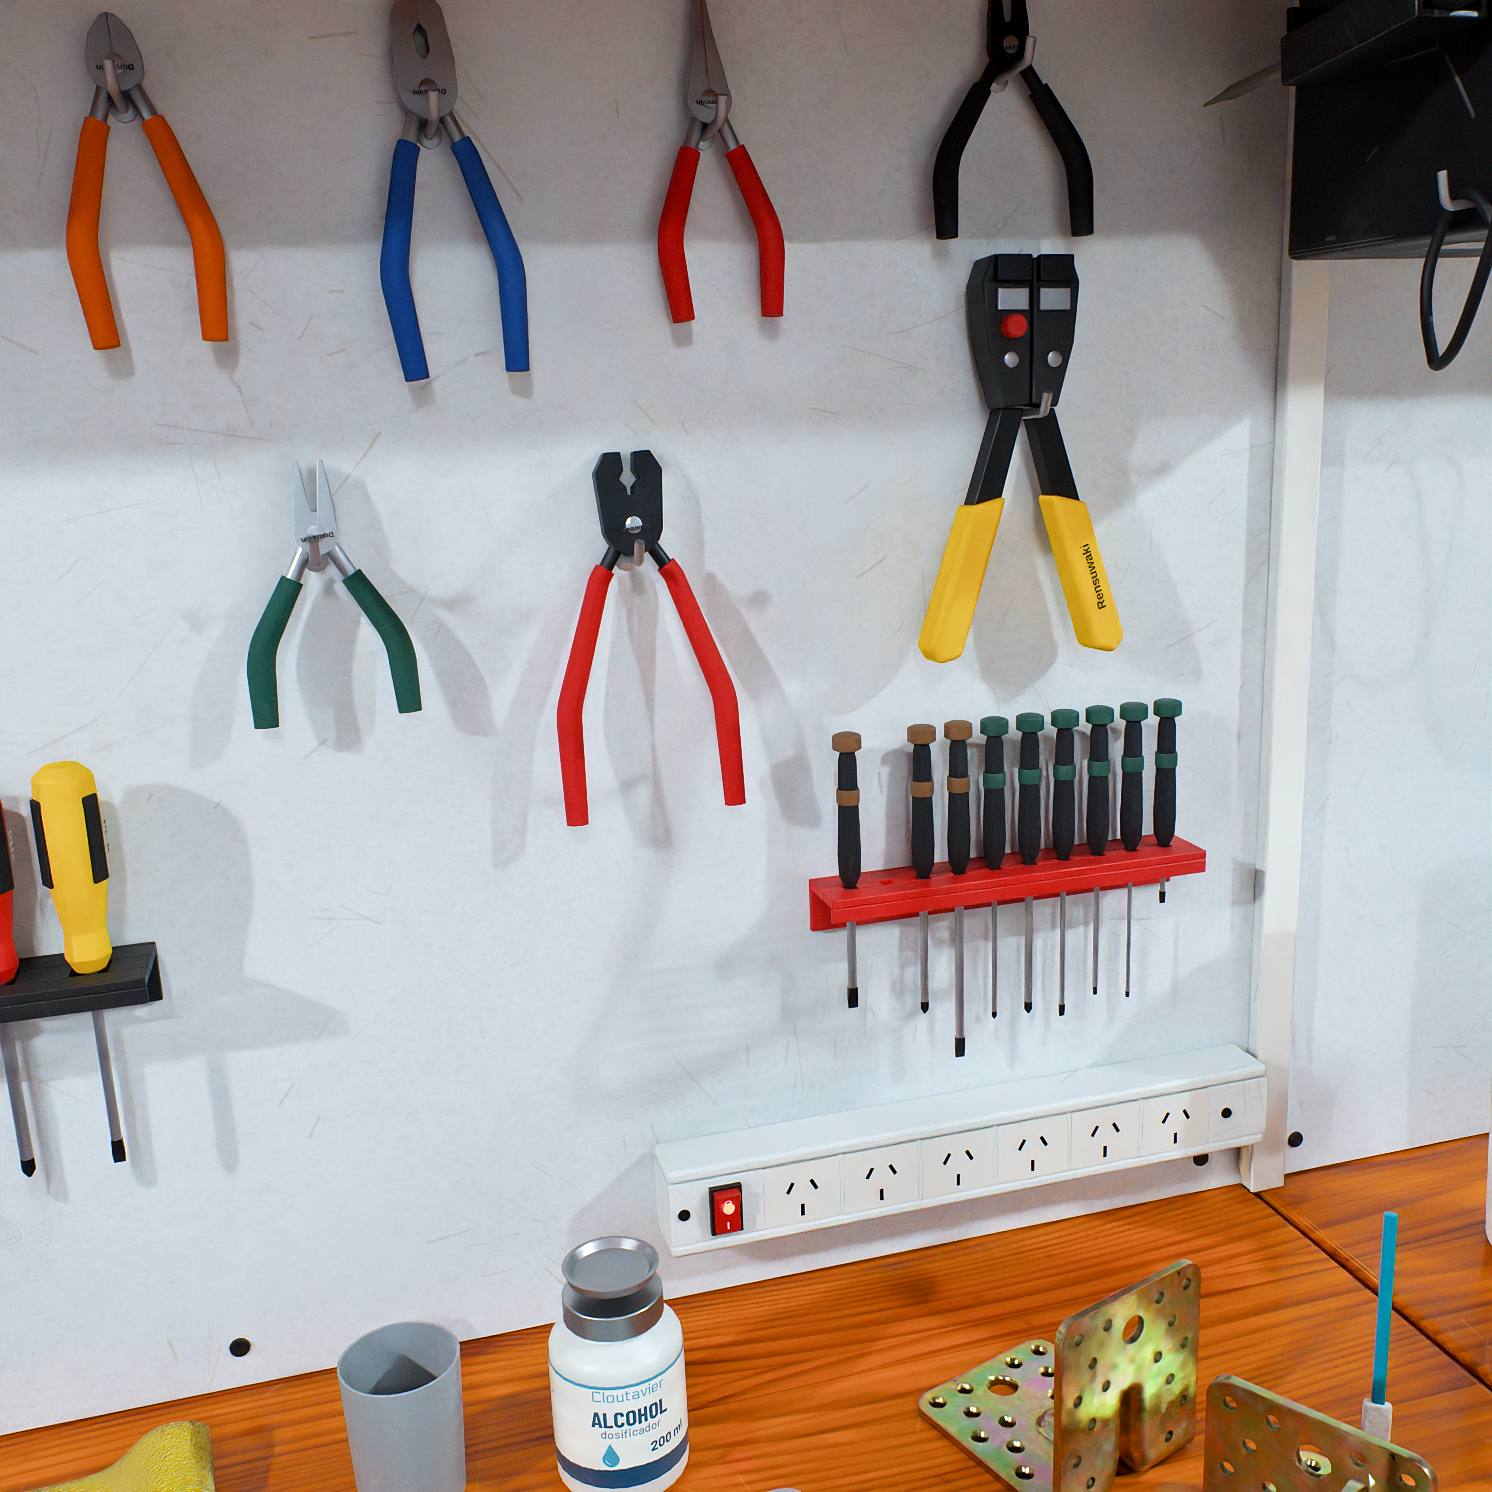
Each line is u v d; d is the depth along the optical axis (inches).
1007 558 31.65
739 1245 33.43
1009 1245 34.88
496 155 27.09
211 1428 29.68
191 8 25.24
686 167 27.37
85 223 24.68
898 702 31.66
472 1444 28.93
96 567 26.70
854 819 30.77
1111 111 30.16
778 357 29.34
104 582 26.79
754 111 28.20
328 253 26.66
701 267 28.55
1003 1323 32.00
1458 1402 29.00
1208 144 30.90
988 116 29.48
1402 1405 28.98
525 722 29.50
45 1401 29.74
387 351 27.29
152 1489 26.79
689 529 29.58
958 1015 32.65
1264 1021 35.58
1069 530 30.43
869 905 30.75
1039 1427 28.42
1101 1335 25.75
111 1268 29.53
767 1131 32.56
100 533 26.60
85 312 24.92
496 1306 32.07
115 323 25.19
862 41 28.48
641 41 27.36
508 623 28.98
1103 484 31.90
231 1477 28.29
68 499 26.34
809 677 30.97
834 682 31.15
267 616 27.02
